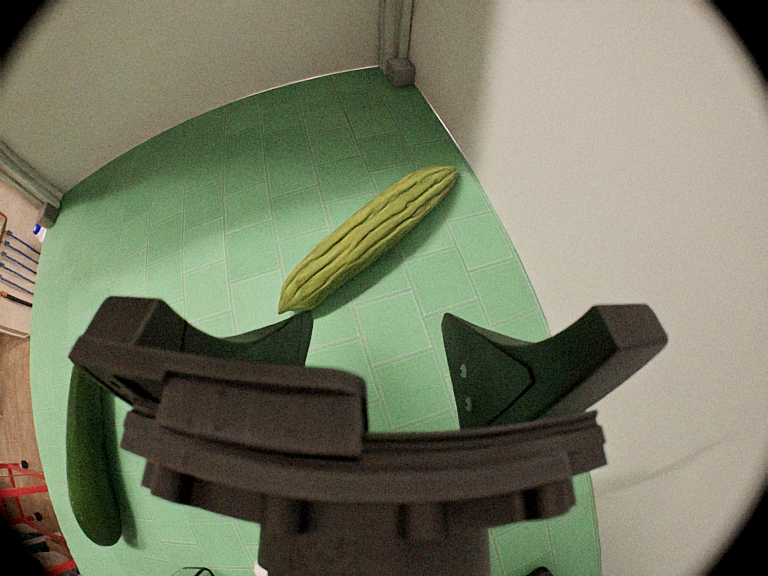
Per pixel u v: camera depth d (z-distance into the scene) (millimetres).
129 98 216
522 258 222
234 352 74
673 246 85
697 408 74
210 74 247
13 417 807
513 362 75
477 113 211
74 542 110
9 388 875
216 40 210
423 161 258
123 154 277
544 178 165
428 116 281
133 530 137
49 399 169
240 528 153
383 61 293
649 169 87
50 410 165
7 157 136
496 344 89
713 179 55
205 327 205
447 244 229
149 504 151
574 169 136
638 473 112
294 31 237
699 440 70
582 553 138
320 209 239
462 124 241
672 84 55
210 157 263
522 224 208
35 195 209
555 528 151
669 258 89
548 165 157
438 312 211
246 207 241
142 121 254
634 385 122
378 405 190
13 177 156
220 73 252
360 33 263
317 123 276
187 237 231
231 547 146
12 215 857
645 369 113
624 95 82
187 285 216
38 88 115
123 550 125
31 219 1058
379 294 215
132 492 152
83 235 236
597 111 103
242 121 281
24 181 175
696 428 73
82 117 192
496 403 85
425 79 272
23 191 184
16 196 881
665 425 95
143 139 279
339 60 294
